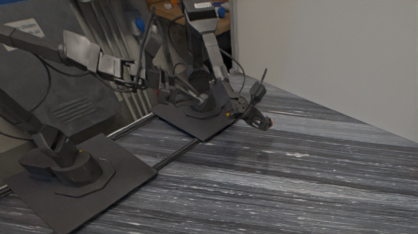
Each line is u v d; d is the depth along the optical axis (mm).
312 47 1056
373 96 1033
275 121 1118
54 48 535
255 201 838
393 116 1036
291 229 774
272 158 968
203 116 1066
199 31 714
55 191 795
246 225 779
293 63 1155
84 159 782
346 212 820
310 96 1213
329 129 1092
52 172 816
